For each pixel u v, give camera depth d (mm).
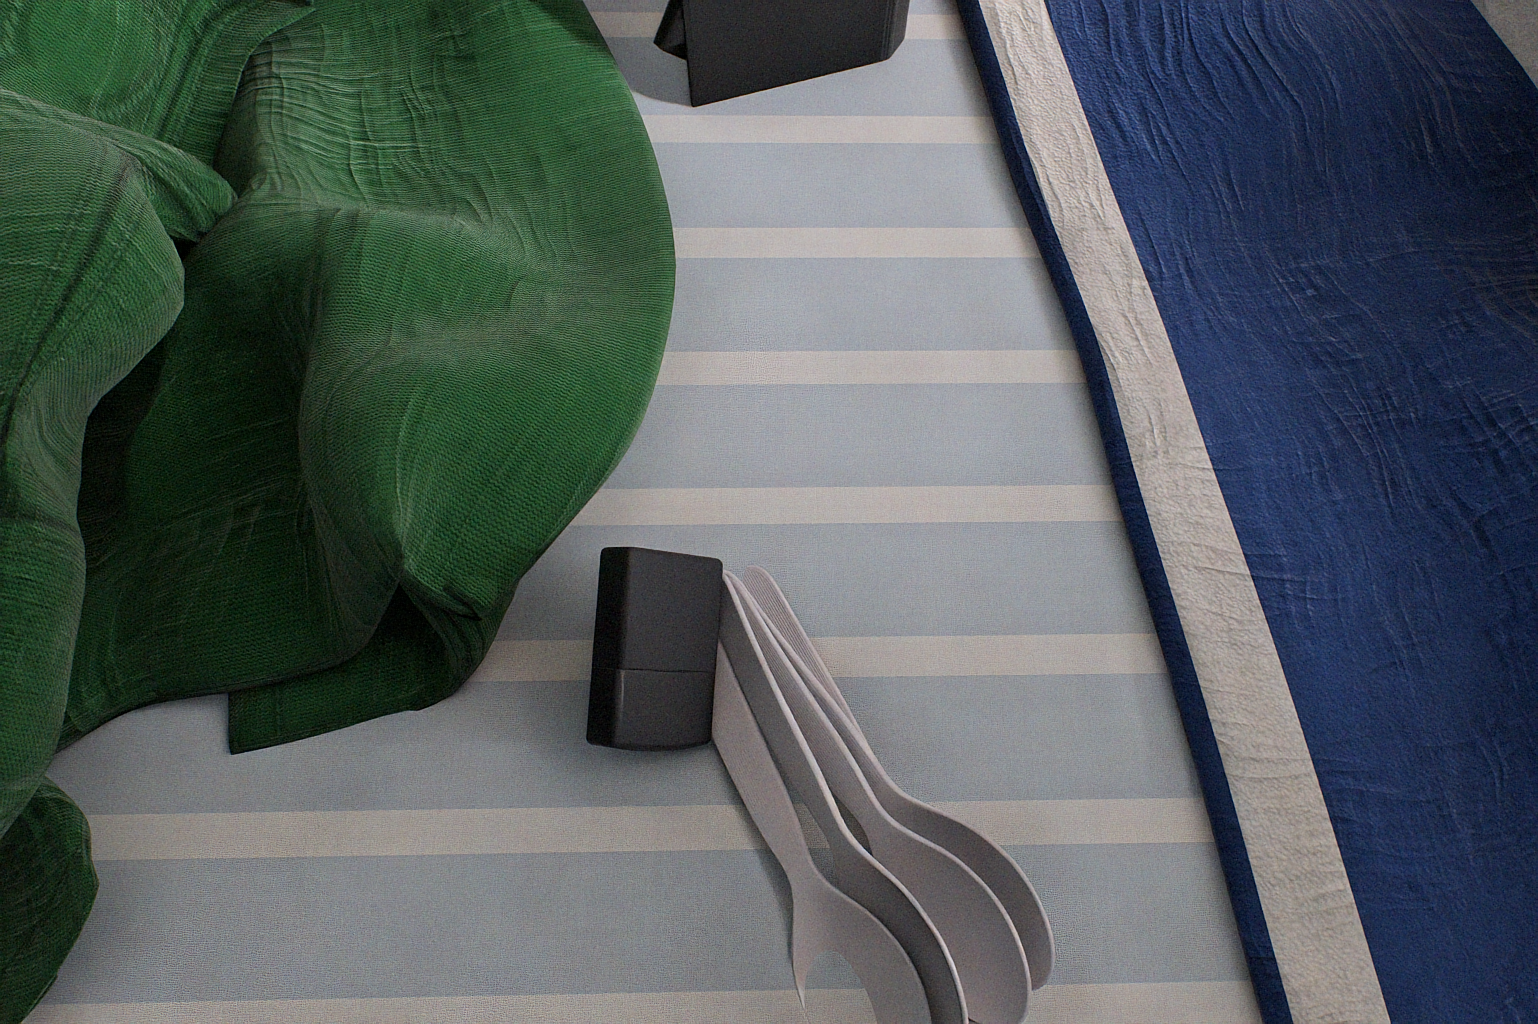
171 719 336
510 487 322
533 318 340
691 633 326
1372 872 320
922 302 392
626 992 311
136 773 330
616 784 331
